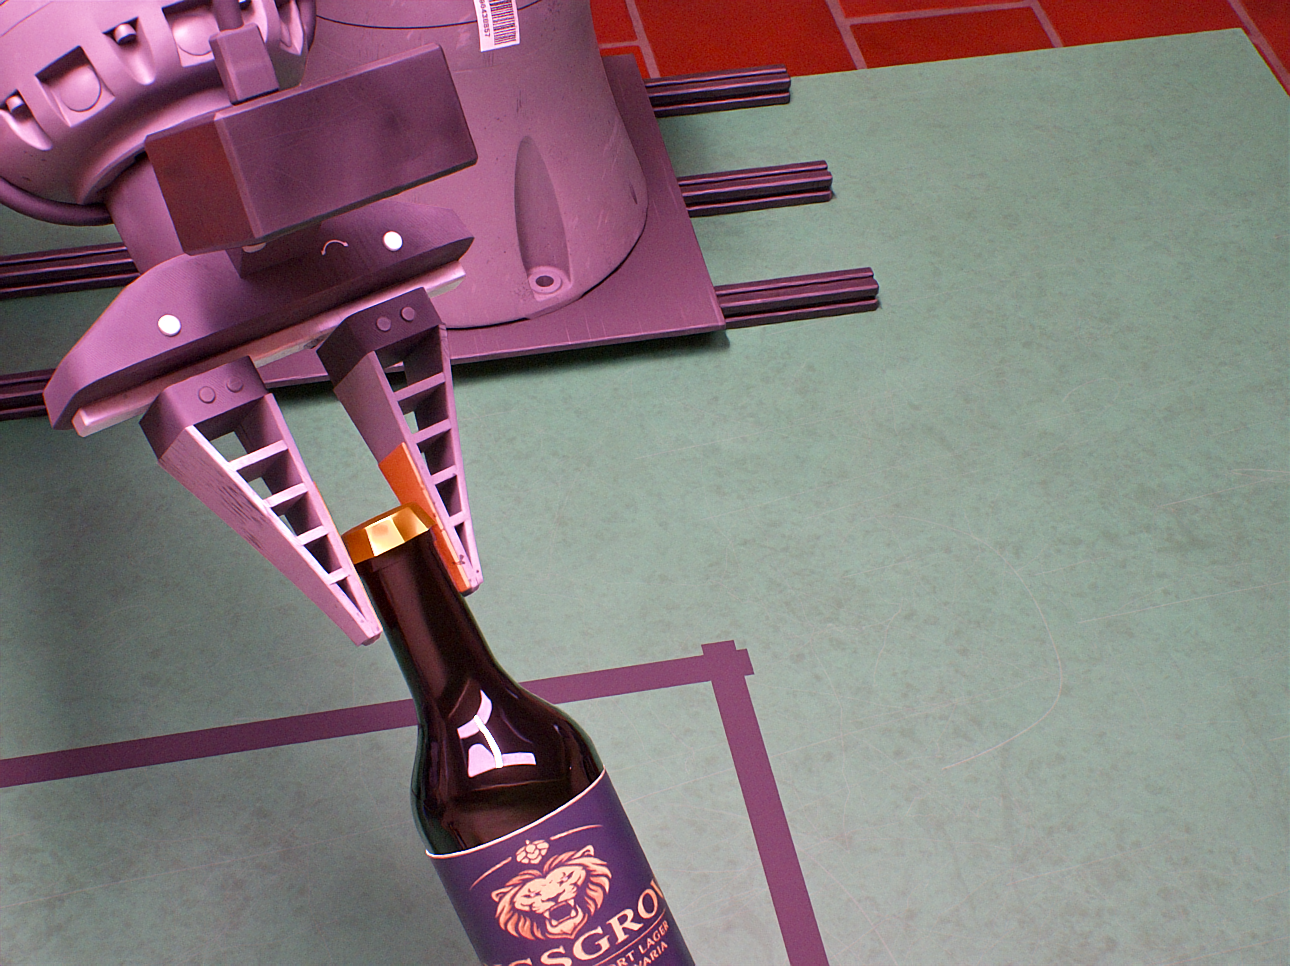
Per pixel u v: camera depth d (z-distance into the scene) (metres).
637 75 1.450
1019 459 1.232
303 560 0.575
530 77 1.202
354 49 1.181
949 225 1.382
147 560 1.172
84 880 1.027
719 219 1.384
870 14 2.856
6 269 1.312
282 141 0.512
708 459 1.230
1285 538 1.190
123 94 0.561
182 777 1.070
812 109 1.469
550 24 1.194
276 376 1.237
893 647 1.133
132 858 1.036
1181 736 1.093
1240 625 1.145
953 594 1.159
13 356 1.287
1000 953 1.002
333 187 0.520
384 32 1.169
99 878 1.027
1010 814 1.058
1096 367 1.288
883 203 1.397
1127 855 1.041
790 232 1.375
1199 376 1.283
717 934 1.008
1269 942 1.008
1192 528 1.195
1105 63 1.510
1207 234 1.377
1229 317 1.320
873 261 1.356
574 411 1.257
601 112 1.271
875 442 1.241
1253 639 1.138
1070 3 2.878
